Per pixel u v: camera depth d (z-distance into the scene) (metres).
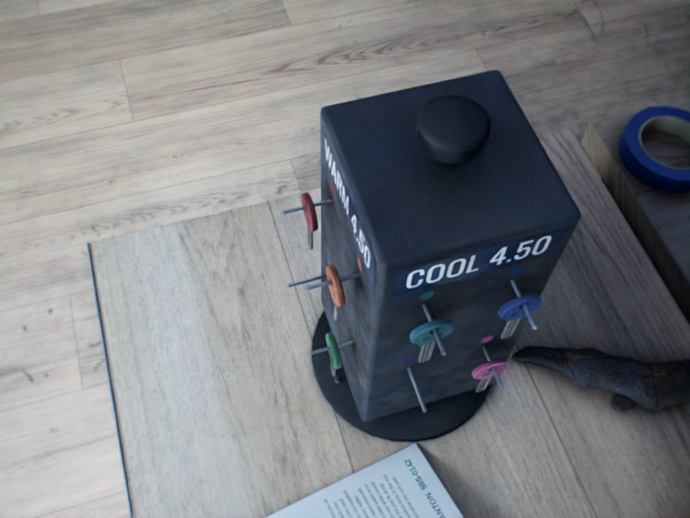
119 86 2.092
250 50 2.179
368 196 0.434
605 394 0.678
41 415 1.598
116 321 0.703
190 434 0.649
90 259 0.736
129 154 1.969
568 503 0.627
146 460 0.636
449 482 0.633
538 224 0.428
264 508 0.618
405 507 0.609
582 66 2.180
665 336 0.710
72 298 1.745
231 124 2.031
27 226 1.844
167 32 2.208
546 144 0.828
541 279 0.489
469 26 2.255
